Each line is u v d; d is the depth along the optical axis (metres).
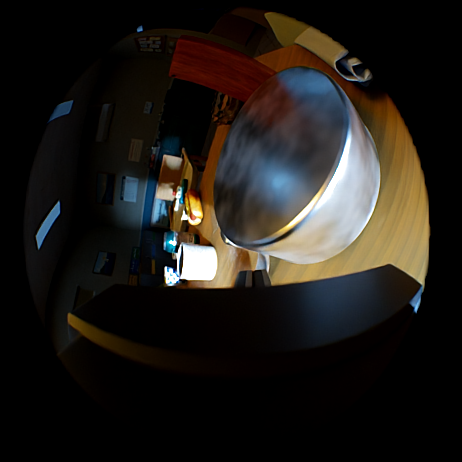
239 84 0.239
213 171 0.531
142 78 2.648
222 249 0.416
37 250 1.414
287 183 0.117
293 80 0.124
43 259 1.669
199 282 0.543
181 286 0.766
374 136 0.113
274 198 0.126
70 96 1.205
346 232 0.121
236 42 1.677
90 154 3.053
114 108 2.771
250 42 1.708
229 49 0.145
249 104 0.194
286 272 0.227
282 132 0.130
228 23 1.354
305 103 0.109
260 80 0.204
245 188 0.163
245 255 0.324
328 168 0.089
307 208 0.099
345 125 0.078
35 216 1.300
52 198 1.971
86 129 2.682
